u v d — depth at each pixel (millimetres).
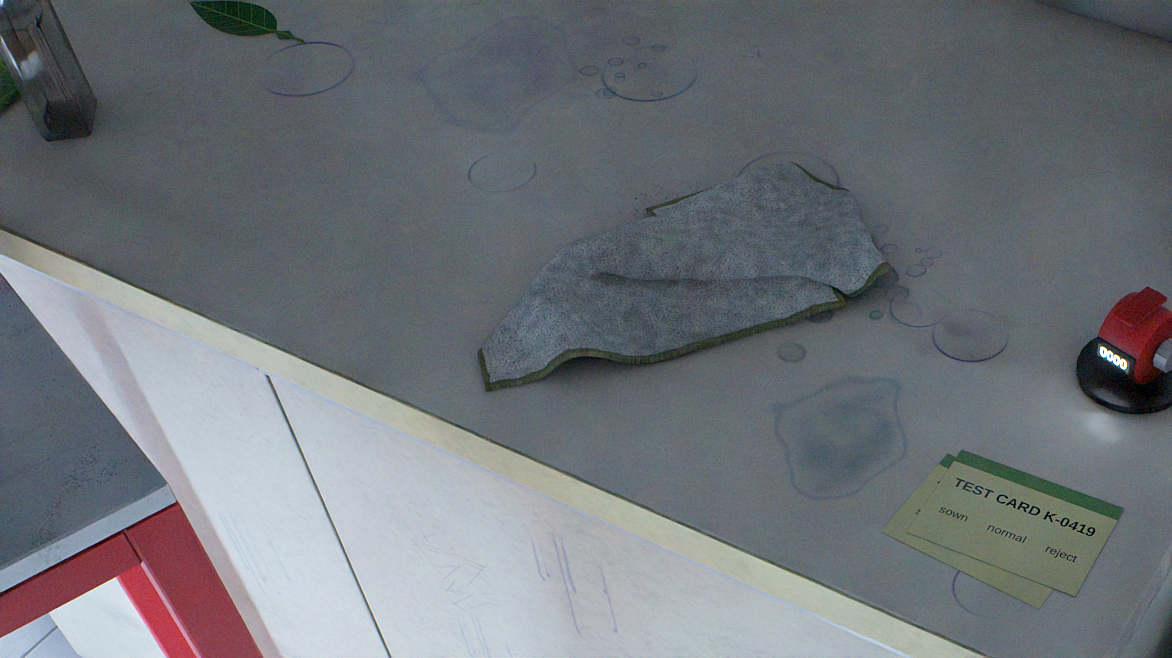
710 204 1035
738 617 1002
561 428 940
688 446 931
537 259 1036
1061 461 924
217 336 1011
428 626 1262
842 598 865
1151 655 979
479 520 1084
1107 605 858
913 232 1053
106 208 1068
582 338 958
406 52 1183
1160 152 1108
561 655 1176
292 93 1150
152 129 1123
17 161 1100
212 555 1388
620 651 1122
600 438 935
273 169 1095
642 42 1191
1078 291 1017
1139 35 1198
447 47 1187
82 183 1085
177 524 880
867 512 899
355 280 1023
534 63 1174
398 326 995
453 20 1210
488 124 1127
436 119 1131
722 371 970
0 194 1077
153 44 1189
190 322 1016
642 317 993
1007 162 1100
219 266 1031
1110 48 1187
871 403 953
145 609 1334
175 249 1041
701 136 1119
